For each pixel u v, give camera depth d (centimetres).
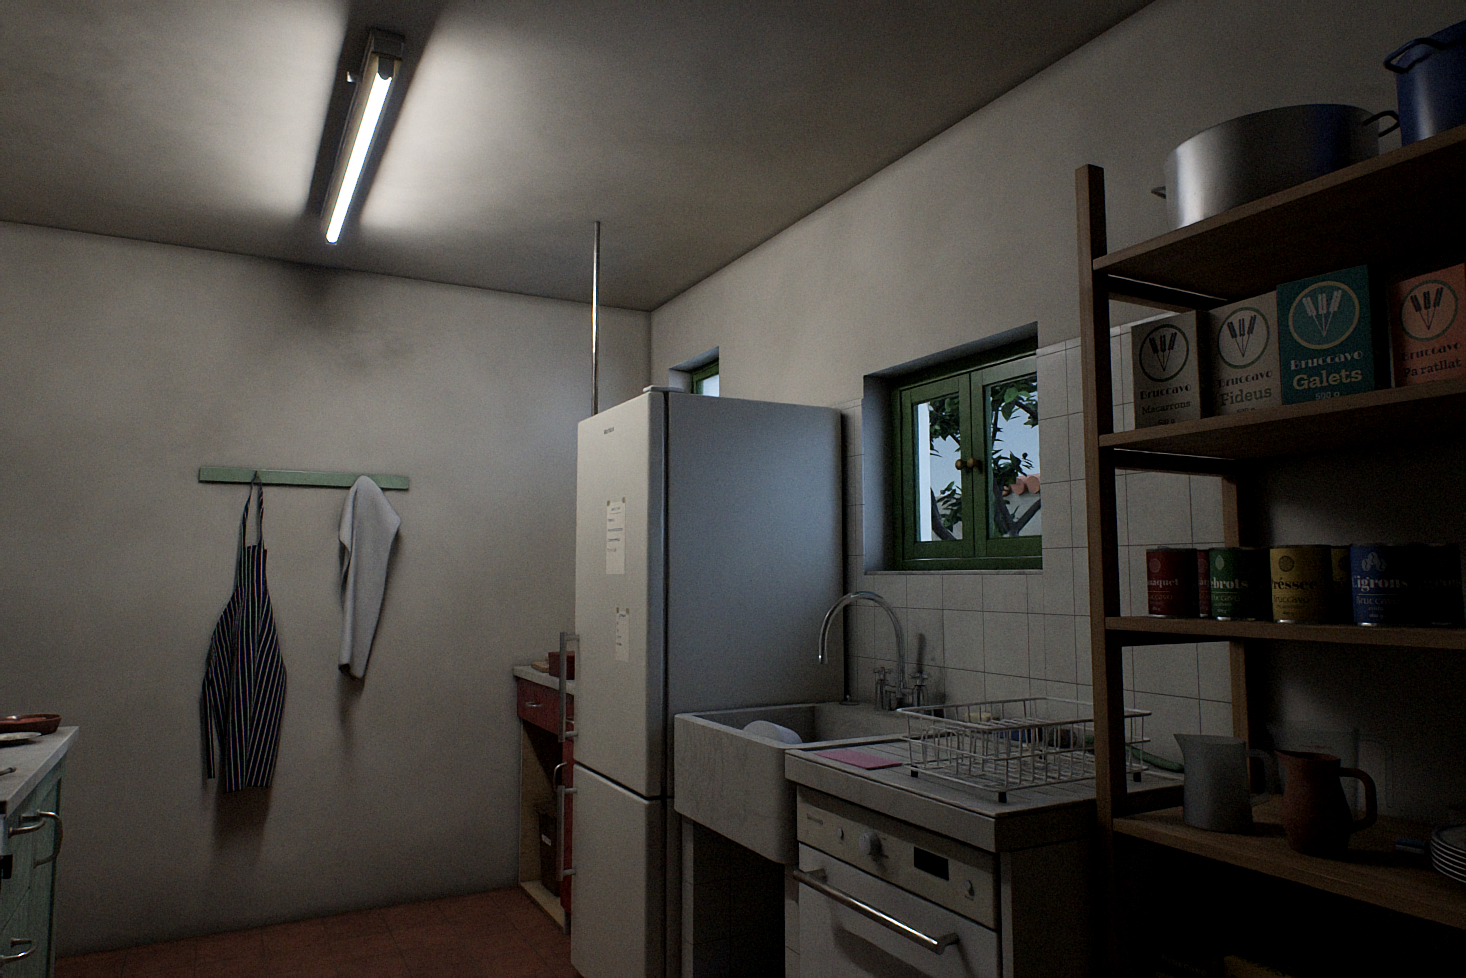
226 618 341.1
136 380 336.7
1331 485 163.9
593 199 304.3
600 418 293.3
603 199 304.3
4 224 322.0
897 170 275.8
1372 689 156.7
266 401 356.0
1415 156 117.2
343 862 356.1
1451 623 126.1
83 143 264.4
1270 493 173.4
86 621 324.1
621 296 409.6
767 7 201.8
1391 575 123.5
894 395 289.0
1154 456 164.7
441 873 372.3
